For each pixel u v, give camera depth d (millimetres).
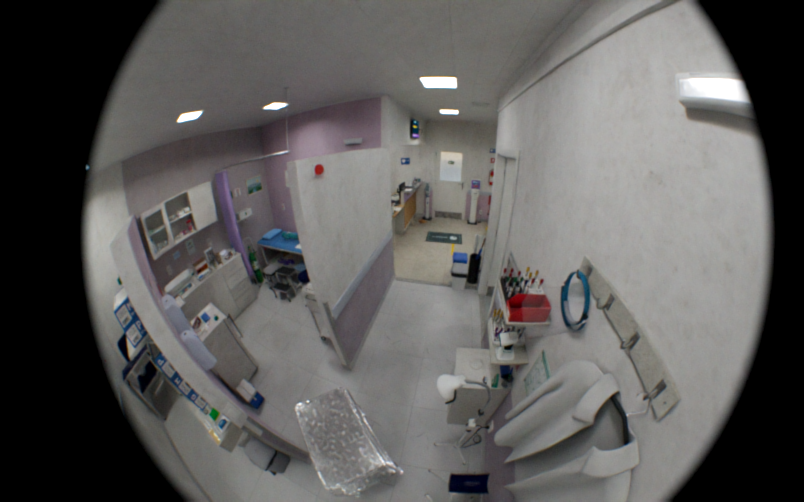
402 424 1405
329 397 985
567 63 567
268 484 468
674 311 169
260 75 889
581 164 609
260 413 1096
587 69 443
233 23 259
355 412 926
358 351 2078
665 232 226
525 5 443
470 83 1769
